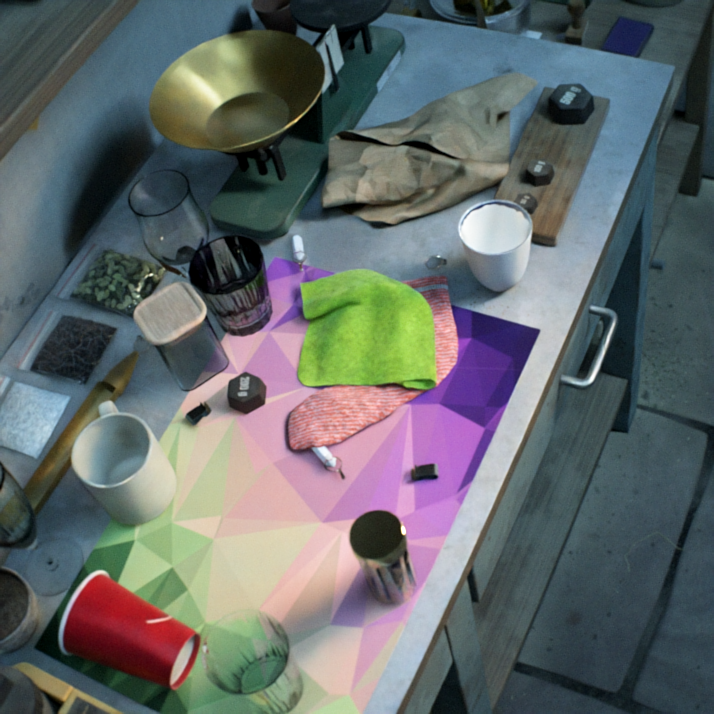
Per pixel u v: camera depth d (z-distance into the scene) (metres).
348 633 0.987
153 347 1.235
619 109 1.341
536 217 1.231
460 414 1.109
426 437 1.100
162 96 1.222
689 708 1.688
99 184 1.371
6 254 1.243
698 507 1.906
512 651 1.620
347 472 1.091
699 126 2.169
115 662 0.951
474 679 1.312
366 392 1.133
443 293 1.193
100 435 1.083
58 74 0.900
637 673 1.747
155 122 1.185
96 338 1.242
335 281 1.223
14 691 0.916
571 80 1.388
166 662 0.937
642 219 1.535
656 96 1.345
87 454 1.076
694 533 1.875
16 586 1.039
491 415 1.102
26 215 1.257
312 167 1.324
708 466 1.954
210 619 1.018
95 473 1.094
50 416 1.193
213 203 1.316
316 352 1.182
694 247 2.257
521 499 1.230
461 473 1.068
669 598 1.813
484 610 1.669
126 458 1.128
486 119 1.347
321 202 1.305
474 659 1.273
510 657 1.615
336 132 1.355
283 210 1.288
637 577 1.846
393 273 1.240
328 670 0.968
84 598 0.959
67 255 1.351
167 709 0.968
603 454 2.004
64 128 1.276
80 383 1.216
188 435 1.150
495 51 1.447
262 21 1.501
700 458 1.962
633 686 1.734
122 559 1.073
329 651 0.979
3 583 1.040
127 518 1.073
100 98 1.322
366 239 1.278
